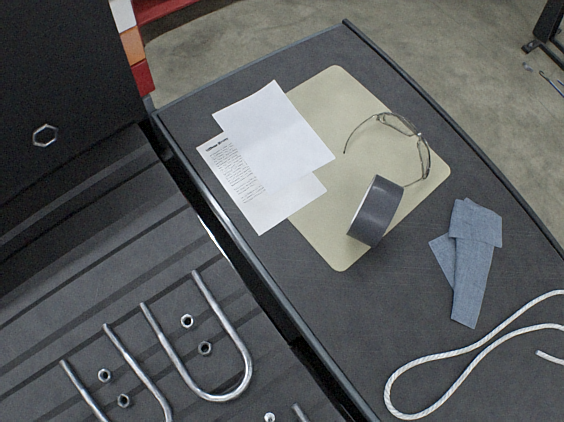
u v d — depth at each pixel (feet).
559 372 1.968
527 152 6.220
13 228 2.097
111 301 2.007
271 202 2.266
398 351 1.993
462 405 1.888
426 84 6.594
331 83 2.642
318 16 7.081
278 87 2.551
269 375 1.931
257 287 2.592
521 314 2.104
